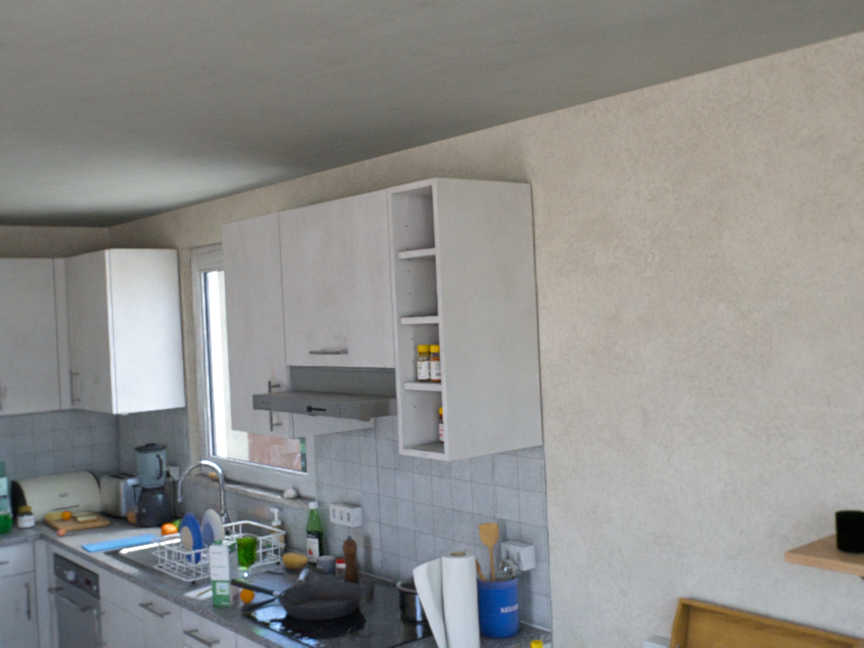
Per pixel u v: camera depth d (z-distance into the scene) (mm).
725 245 2299
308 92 2343
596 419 2636
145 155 3106
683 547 2430
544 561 2801
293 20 1770
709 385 2350
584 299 2651
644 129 2468
